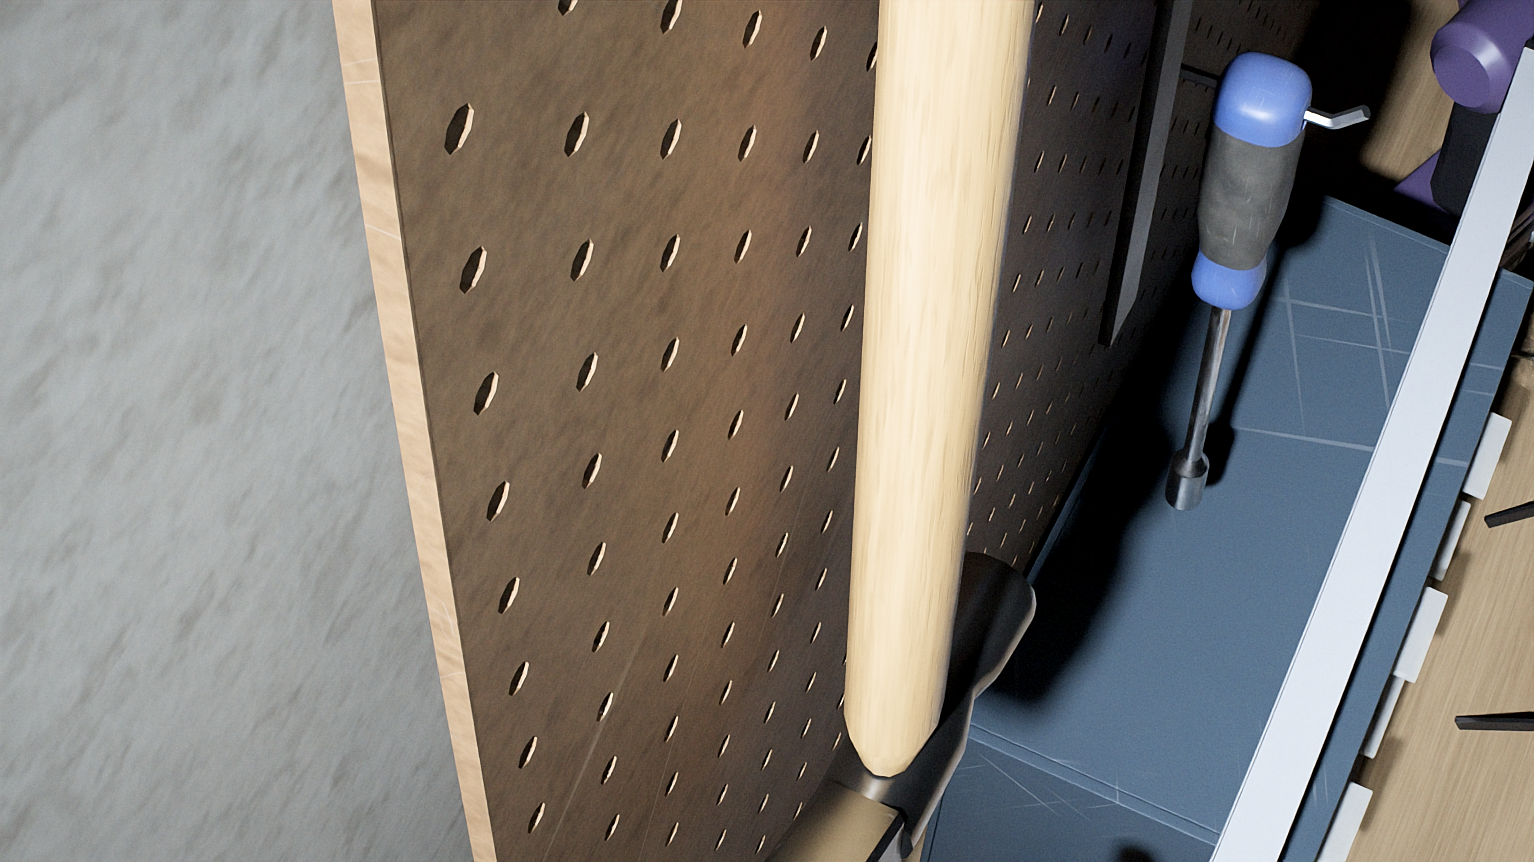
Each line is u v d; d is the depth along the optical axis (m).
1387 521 0.910
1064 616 0.943
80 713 0.282
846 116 0.409
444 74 0.248
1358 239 1.069
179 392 0.275
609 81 0.295
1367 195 1.389
